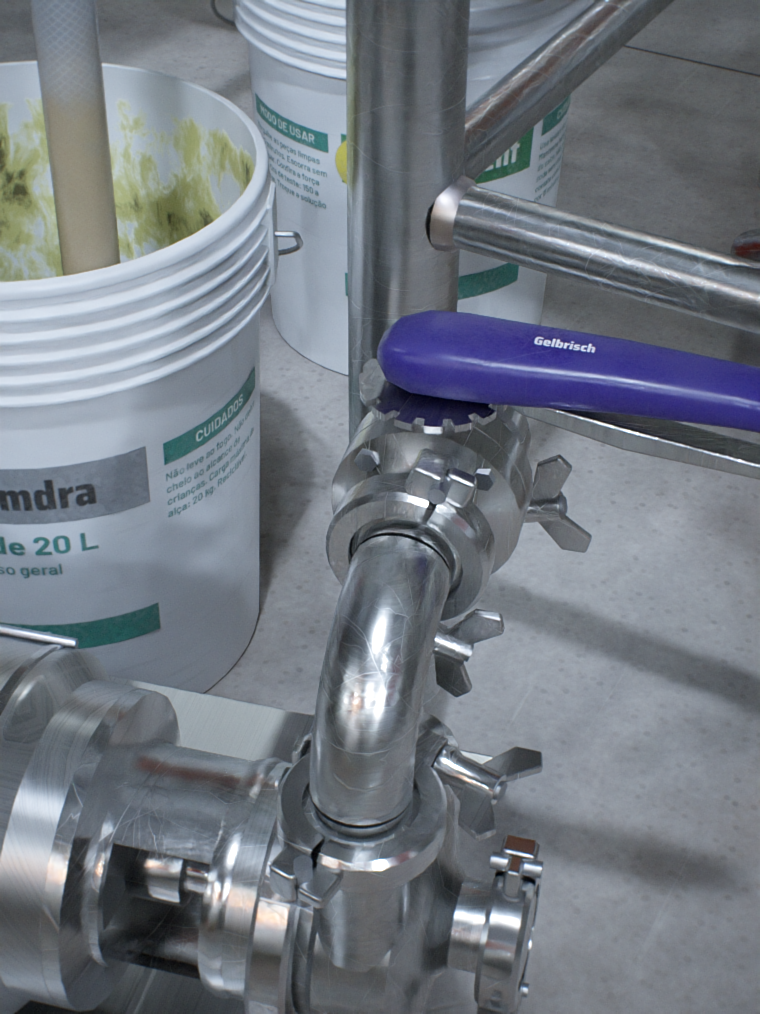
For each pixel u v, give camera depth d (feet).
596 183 5.822
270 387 4.823
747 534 4.306
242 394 3.448
